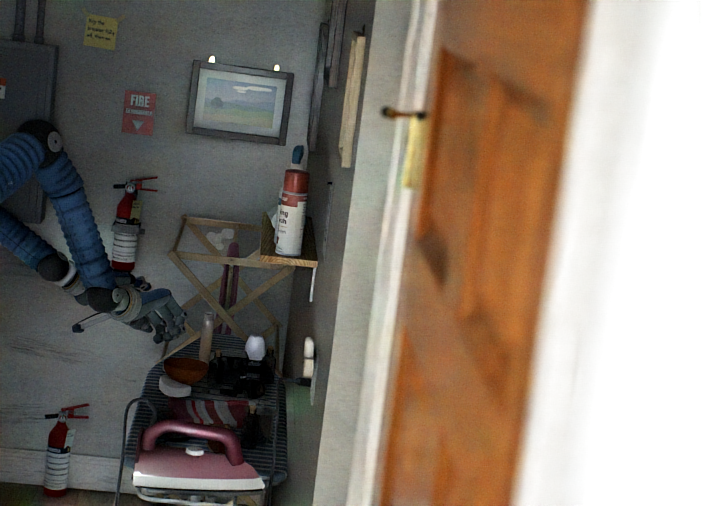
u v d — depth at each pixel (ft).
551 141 3.258
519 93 3.872
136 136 17.472
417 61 5.925
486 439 3.645
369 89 9.241
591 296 2.712
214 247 17.488
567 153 3.079
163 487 10.506
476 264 4.284
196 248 17.773
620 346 2.531
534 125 3.705
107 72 17.309
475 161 4.336
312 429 10.680
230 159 17.587
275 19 17.298
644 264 2.506
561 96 3.207
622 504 2.587
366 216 9.396
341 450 9.690
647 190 2.481
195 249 17.775
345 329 9.533
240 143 17.557
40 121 11.123
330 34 13.697
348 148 9.718
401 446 5.535
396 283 6.061
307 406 11.660
